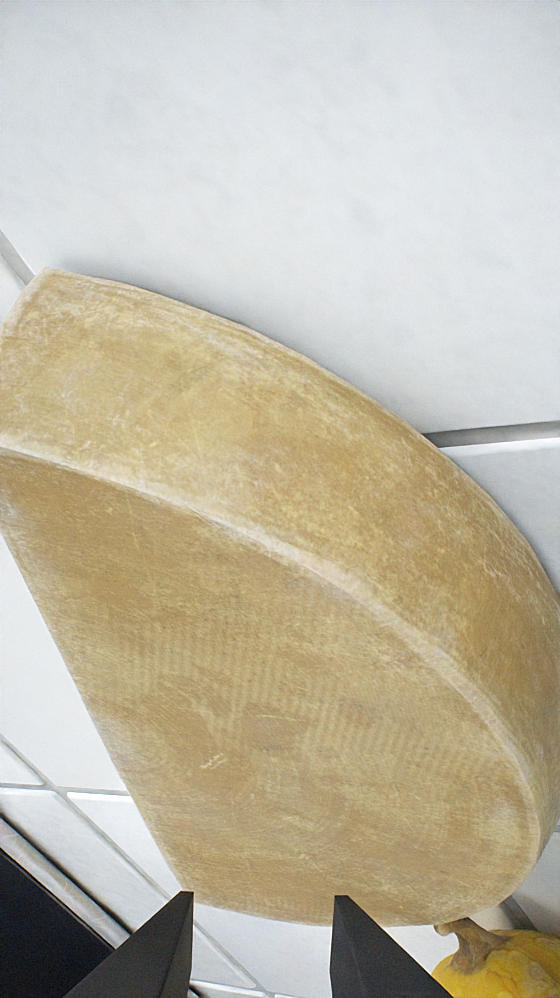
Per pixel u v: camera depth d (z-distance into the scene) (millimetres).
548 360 172
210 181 169
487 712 184
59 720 304
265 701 199
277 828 233
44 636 276
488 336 173
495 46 142
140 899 373
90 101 166
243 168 165
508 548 191
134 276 186
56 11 158
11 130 174
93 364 174
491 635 184
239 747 212
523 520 198
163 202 174
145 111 164
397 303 173
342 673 187
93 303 180
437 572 179
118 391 172
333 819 223
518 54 142
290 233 171
